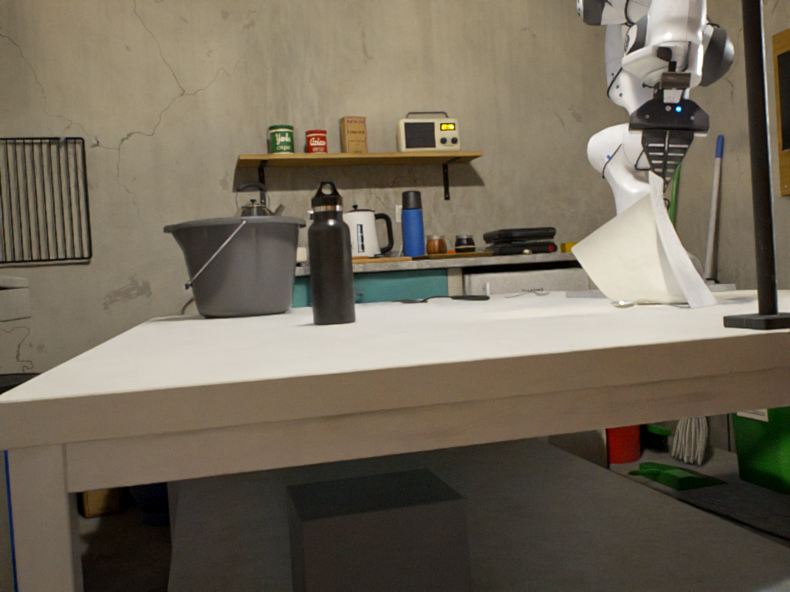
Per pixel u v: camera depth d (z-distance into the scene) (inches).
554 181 134.52
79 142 113.20
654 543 61.27
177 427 21.70
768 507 94.89
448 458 94.68
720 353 26.26
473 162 130.34
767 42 110.95
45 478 21.18
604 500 73.52
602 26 137.08
